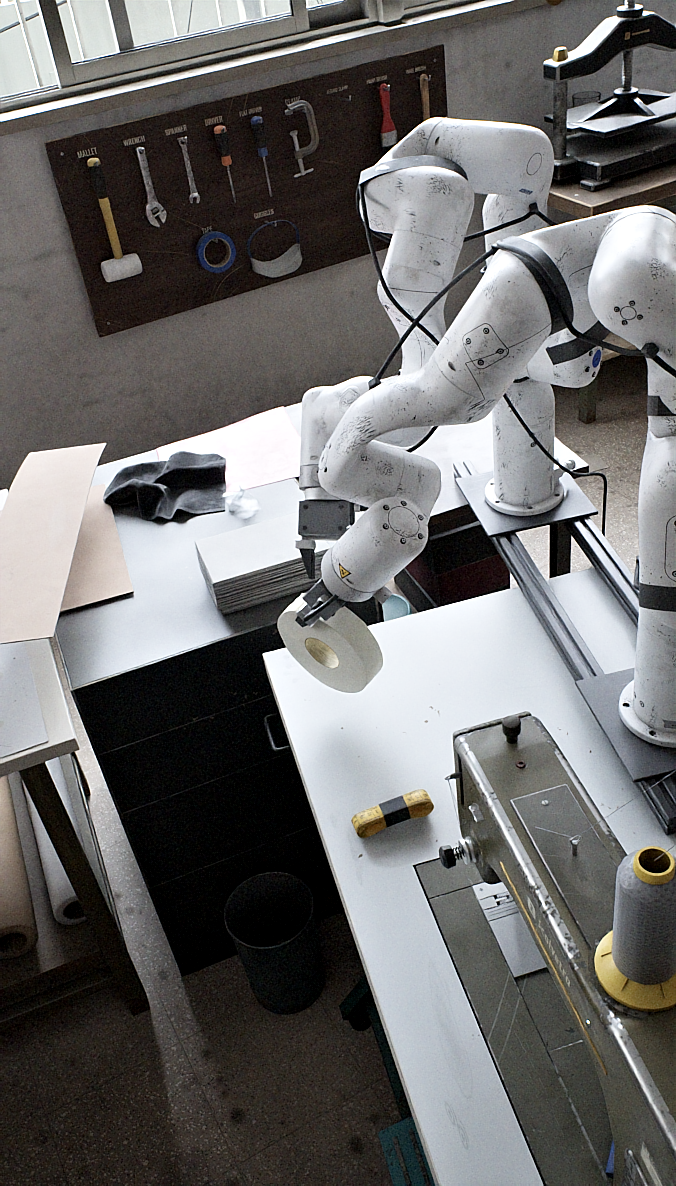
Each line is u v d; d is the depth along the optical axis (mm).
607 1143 947
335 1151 1705
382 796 1294
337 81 2955
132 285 2973
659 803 1200
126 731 1596
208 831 1788
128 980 1867
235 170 2945
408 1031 1051
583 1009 811
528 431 1560
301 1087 1794
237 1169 1700
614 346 974
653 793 1213
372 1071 1803
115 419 3193
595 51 2931
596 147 3117
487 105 3252
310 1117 1752
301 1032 1873
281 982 1825
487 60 3175
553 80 2935
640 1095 723
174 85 2756
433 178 1239
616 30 2928
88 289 2918
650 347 947
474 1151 954
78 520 1679
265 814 1817
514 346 1011
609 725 1294
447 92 3166
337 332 3413
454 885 1181
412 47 3041
